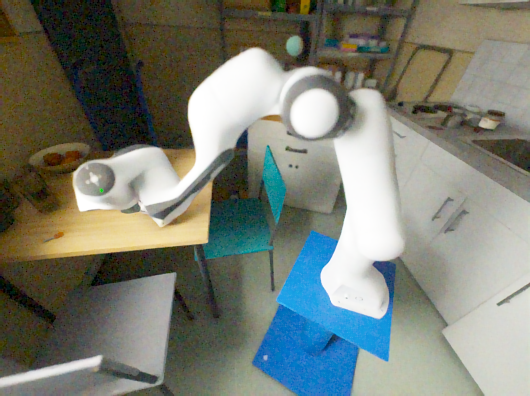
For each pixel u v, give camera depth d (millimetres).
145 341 743
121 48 1923
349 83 2310
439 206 1201
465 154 1010
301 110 318
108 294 857
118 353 714
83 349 717
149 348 729
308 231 1762
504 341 905
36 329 973
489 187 958
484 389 994
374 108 372
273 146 1654
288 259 1548
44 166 972
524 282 828
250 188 1964
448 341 1158
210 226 1157
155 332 766
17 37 954
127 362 697
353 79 2453
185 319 1212
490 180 952
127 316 800
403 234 454
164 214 478
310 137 346
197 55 2227
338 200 2086
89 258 1343
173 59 2215
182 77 2328
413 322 1265
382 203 448
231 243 1079
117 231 747
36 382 404
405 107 1492
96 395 634
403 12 1934
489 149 1187
